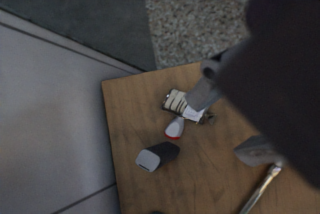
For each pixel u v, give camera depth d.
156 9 1.213
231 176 0.339
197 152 0.356
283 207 0.316
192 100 0.127
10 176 0.240
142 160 0.286
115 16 1.285
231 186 0.338
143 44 1.225
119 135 0.397
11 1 1.536
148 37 1.218
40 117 0.293
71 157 0.329
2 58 0.259
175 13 1.180
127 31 1.257
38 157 0.278
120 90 0.401
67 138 0.329
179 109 0.344
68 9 1.385
